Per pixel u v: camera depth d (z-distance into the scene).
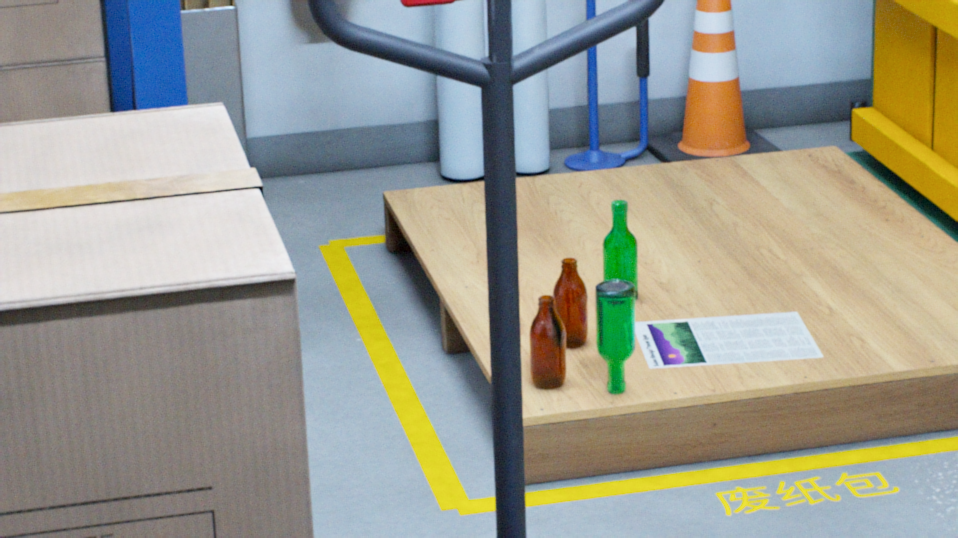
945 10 4.345
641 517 3.590
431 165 5.324
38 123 1.997
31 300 1.587
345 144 5.291
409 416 3.984
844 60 5.497
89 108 4.056
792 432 3.787
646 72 5.230
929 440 3.819
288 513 1.684
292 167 5.281
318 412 4.014
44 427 1.619
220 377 1.636
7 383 1.602
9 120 4.031
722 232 4.458
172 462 1.650
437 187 4.779
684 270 4.268
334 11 2.243
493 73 2.294
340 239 4.860
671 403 3.718
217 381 1.636
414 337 4.328
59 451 1.628
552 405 3.706
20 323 1.590
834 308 4.062
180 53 4.011
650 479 3.716
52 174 1.857
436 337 4.324
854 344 3.903
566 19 5.309
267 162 5.264
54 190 1.813
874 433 3.822
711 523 3.563
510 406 2.422
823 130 5.479
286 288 1.625
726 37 5.190
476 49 5.087
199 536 1.675
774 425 3.775
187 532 1.672
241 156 1.886
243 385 1.642
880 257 4.298
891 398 3.806
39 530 1.645
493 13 2.276
